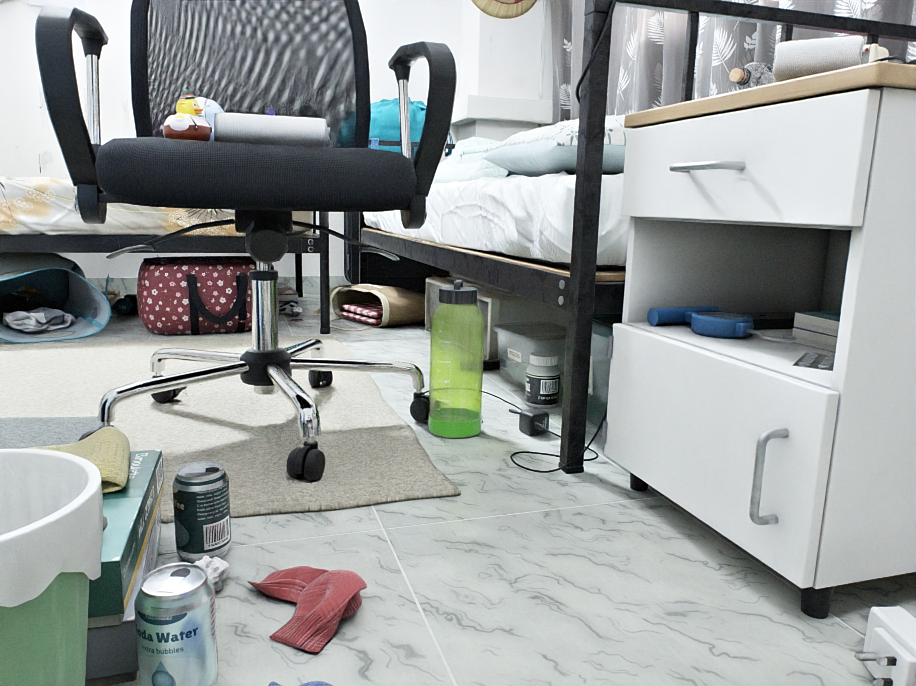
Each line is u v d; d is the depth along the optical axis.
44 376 1.717
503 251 1.457
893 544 0.770
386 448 1.265
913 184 0.680
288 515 1.006
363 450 1.258
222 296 2.289
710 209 0.863
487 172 2.343
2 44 2.838
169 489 1.071
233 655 0.695
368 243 2.839
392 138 3.044
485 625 0.755
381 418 1.438
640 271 1.076
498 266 1.465
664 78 2.401
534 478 1.165
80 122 1.050
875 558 0.766
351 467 1.180
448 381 1.326
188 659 0.602
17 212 2.048
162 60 1.382
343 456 1.229
